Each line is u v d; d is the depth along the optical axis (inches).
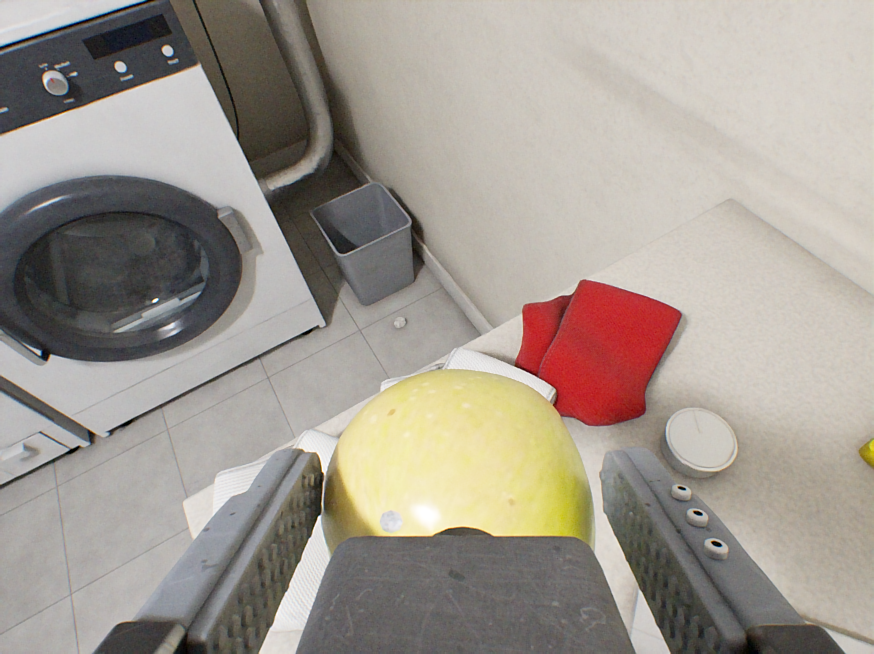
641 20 21.29
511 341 18.29
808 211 18.87
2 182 34.95
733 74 18.91
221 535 3.54
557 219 34.50
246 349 58.39
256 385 59.78
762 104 18.49
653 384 16.87
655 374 17.07
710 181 22.08
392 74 48.07
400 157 57.63
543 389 15.00
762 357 17.09
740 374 16.81
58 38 31.16
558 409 15.60
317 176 68.85
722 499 14.65
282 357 61.71
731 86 19.20
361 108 61.86
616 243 30.02
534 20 27.10
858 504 14.27
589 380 15.16
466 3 31.89
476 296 57.26
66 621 47.10
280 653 13.42
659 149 23.74
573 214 32.53
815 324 17.63
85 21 31.50
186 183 41.54
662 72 21.60
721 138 20.61
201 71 36.52
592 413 15.12
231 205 44.94
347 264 57.31
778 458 15.17
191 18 62.21
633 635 12.62
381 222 66.82
